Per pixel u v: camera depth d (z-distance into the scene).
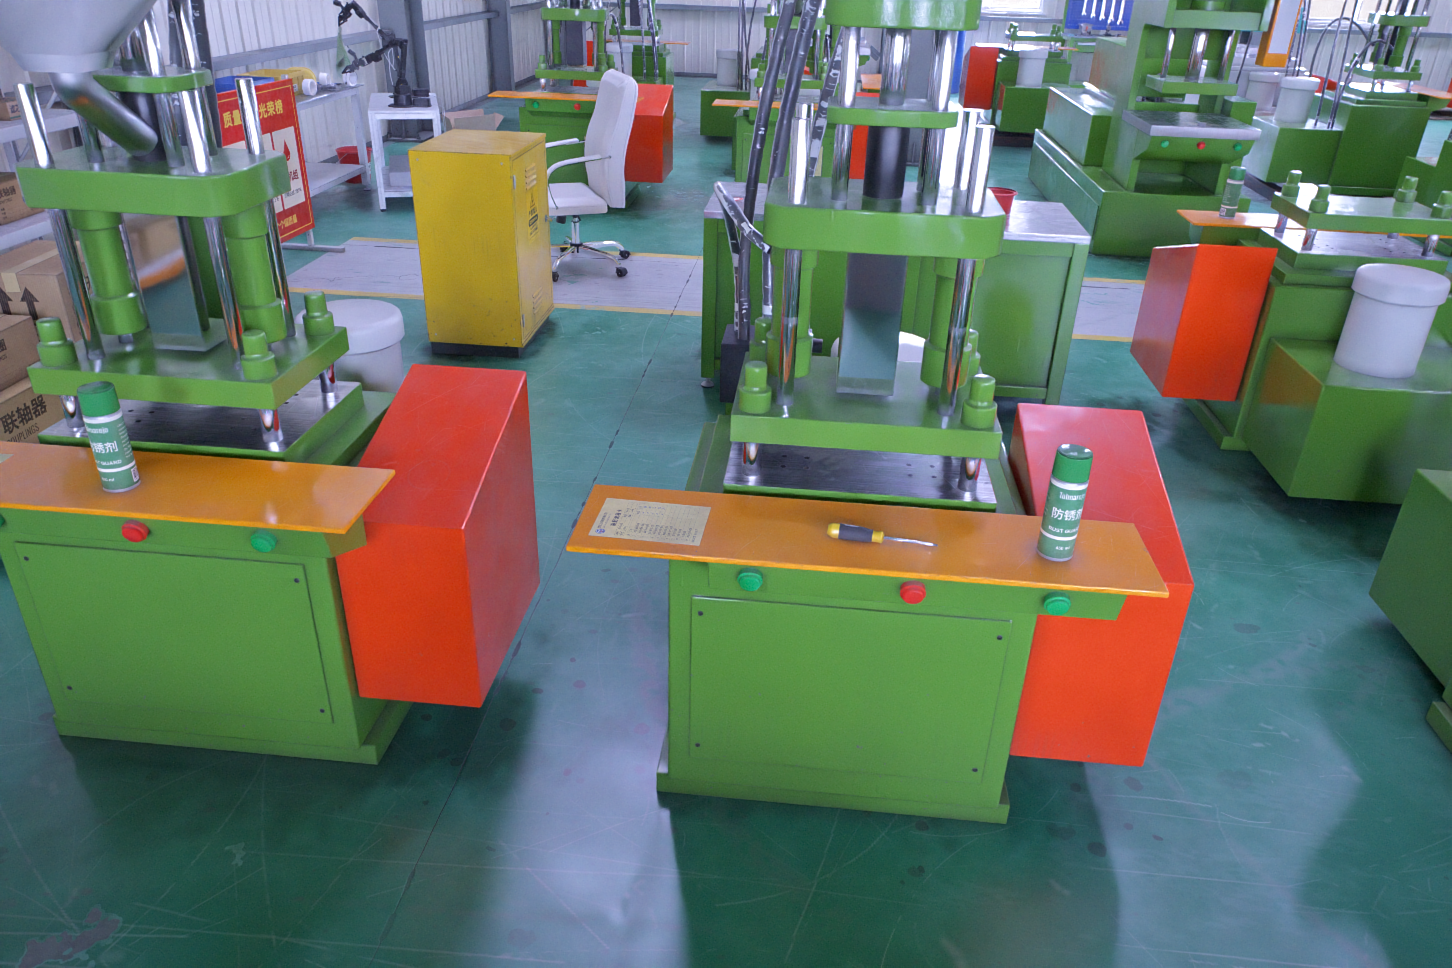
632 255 6.617
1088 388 4.804
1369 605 3.239
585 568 3.297
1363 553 3.526
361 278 6.006
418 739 2.573
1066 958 2.065
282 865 2.213
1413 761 2.608
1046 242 4.129
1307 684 2.874
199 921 2.082
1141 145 6.583
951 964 2.045
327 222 7.145
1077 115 7.880
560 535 3.476
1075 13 14.631
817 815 2.386
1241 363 4.109
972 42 15.115
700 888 2.191
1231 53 6.751
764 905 2.157
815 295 4.449
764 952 2.056
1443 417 3.558
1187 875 2.261
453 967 2.006
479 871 2.214
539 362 4.894
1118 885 2.231
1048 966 2.047
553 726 2.630
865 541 1.925
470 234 4.663
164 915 2.092
